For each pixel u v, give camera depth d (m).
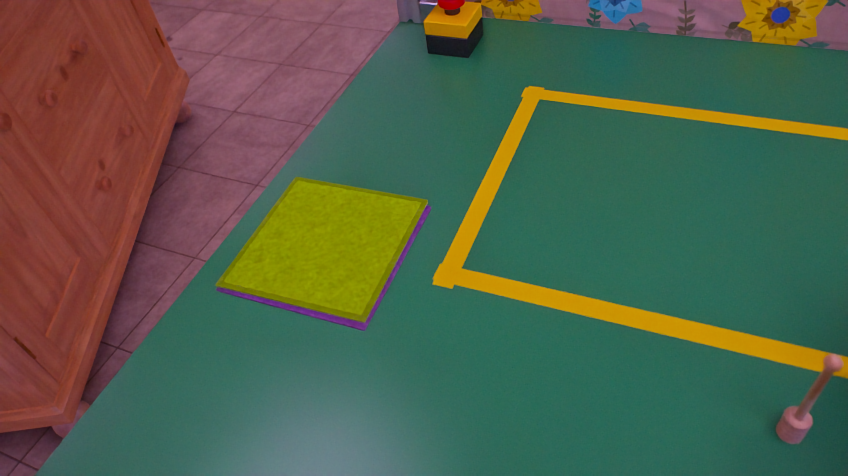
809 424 0.500
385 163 0.815
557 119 0.838
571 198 0.736
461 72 0.939
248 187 2.009
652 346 0.592
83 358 1.423
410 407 0.576
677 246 0.670
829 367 0.443
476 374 0.592
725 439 0.525
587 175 0.759
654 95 0.851
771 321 0.596
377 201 0.761
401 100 0.906
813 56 0.873
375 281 0.676
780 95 0.823
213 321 0.668
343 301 0.662
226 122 2.268
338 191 0.781
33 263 1.320
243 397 0.602
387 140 0.847
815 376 0.554
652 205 0.714
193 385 0.617
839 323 0.587
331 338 0.637
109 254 1.609
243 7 2.876
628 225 0.698
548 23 1.008
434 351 0.614
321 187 0.789
